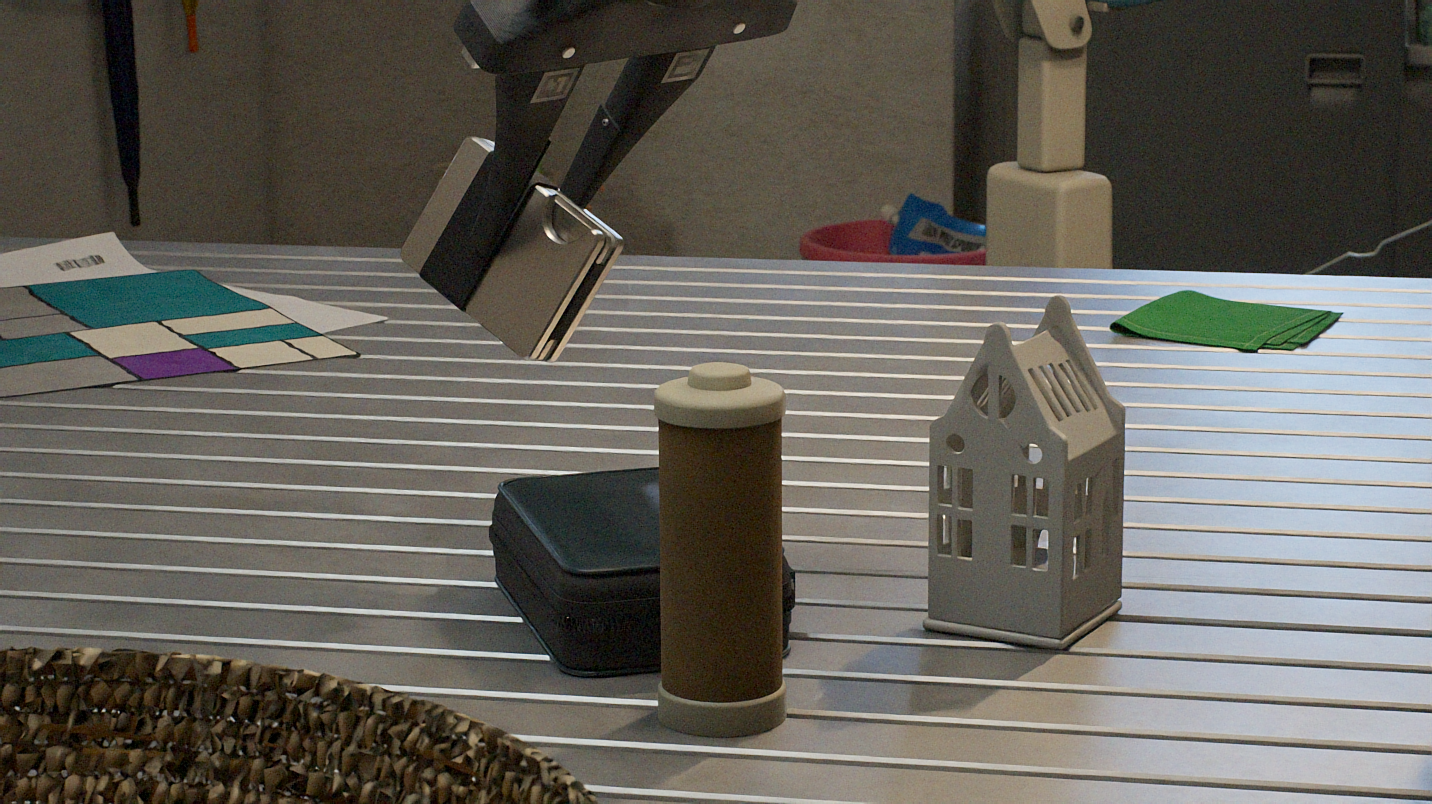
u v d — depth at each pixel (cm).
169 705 87.2
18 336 186.6
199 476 155.0
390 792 83.8
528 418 166.1
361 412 167.8
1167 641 128.0
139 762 87.3
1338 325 186.9
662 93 134.3
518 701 122.4
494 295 138.4
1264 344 181.5
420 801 83.1
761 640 117.0
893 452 158.4
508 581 134.1
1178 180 466.7
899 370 176.3
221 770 86.7
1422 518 145.6
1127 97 465.6
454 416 166.7
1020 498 133.1
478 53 125.1
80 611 133.4
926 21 486.3
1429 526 144.3
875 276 203.6
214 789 86.6
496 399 170.4
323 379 175.4
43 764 87.7
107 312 193.2
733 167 498.2
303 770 85.5
